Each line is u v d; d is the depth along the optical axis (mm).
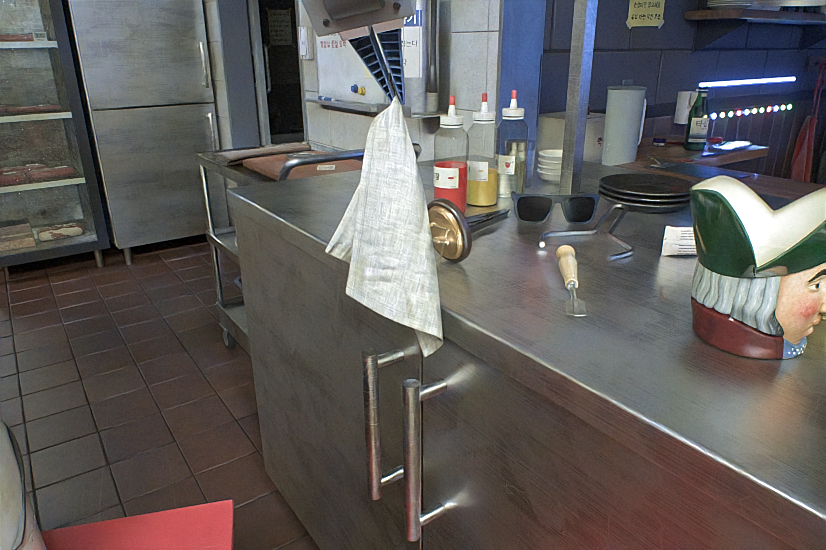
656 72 2191
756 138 2764
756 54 2549
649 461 501
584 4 1047
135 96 3139
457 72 1643
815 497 393
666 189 1116
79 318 2784
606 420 518
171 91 3233
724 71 2445
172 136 3306
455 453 756
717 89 2454
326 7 488
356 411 986
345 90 2143
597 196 993
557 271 793
